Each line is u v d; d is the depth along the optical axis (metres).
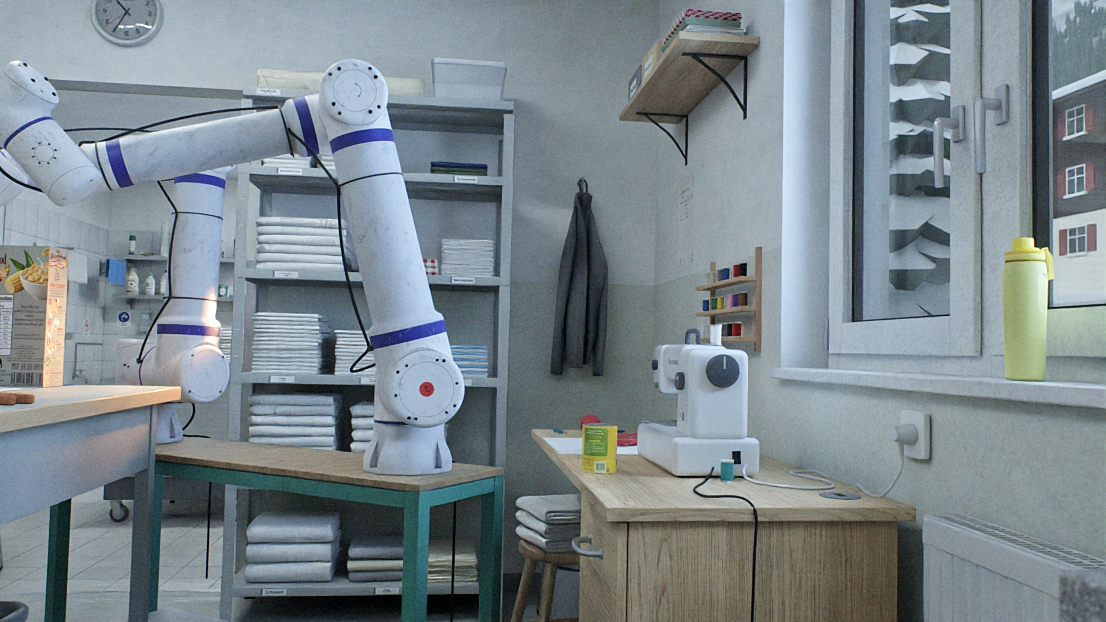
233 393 3.090
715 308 2.702
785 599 1.480
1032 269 1.337
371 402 3.380
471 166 3.293
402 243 1.748
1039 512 1.259
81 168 1.601
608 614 1.513
